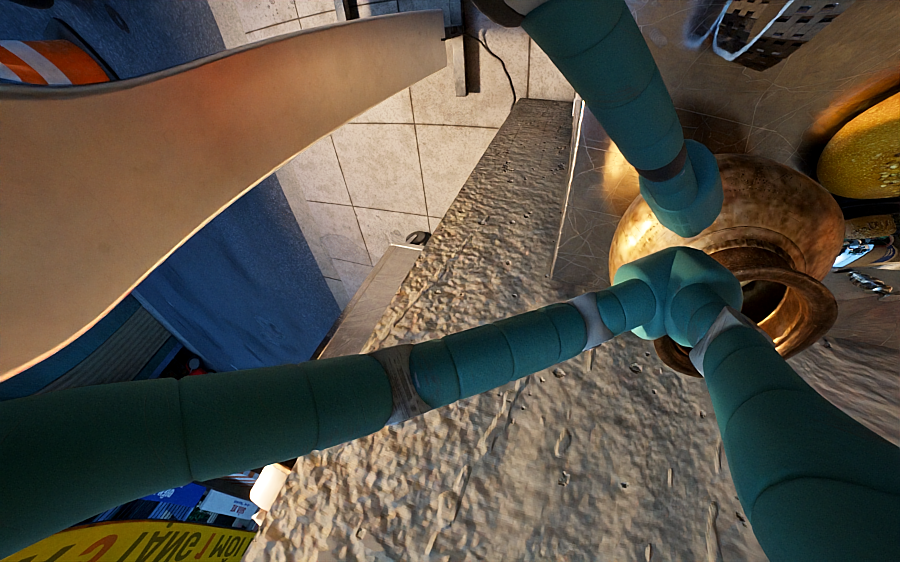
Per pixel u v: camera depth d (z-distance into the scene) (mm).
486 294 340
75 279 146
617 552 164
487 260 379
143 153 170
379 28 381
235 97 226
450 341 64
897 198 151
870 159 131
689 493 182
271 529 188
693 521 168
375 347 302
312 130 323
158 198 187
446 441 235
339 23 314
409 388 57
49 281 137
